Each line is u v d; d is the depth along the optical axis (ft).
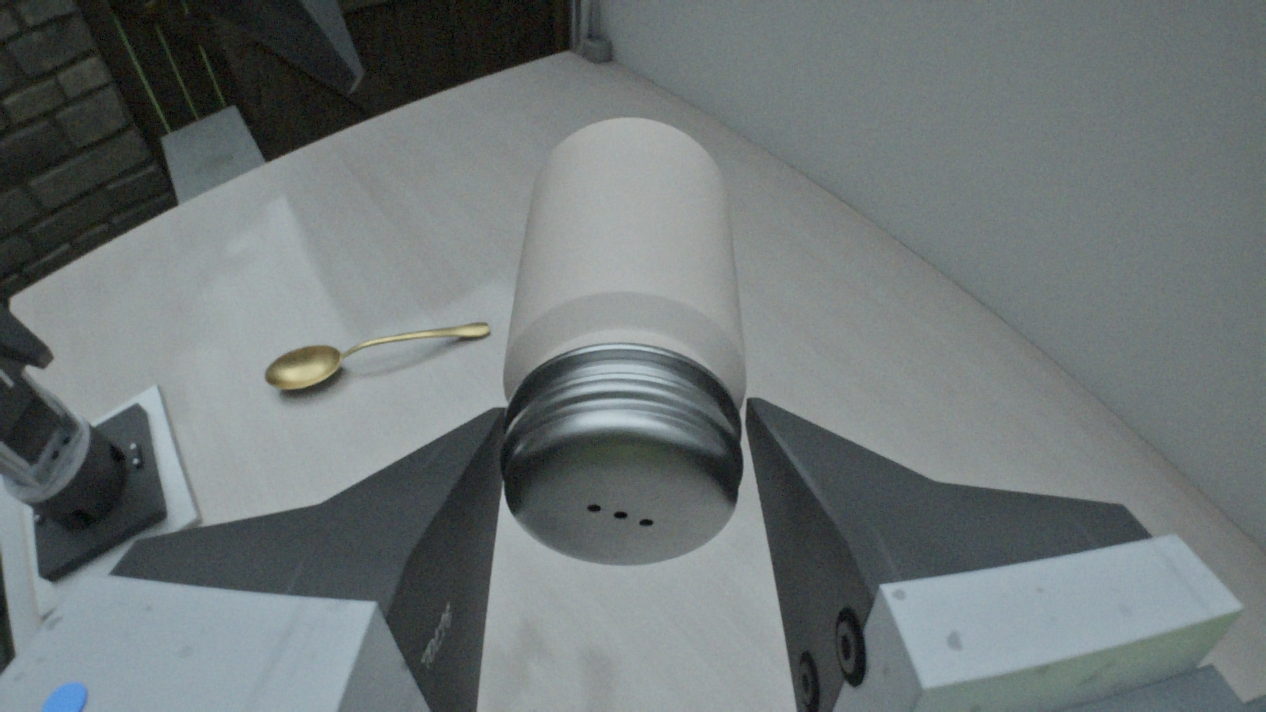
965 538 0.183
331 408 1.772
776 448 0.286
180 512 1.480
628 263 0.327
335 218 2.322
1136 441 1.856
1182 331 1.583
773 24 2.328
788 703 1.333
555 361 0.291
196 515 1.483
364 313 2.015
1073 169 1.665
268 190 2.435
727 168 2.655
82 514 1.384
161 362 1.828
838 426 1.842
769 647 1.420
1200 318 1.512
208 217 2.314
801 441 0.282
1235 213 1.292
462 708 0.224
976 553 0.176
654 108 2.956
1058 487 1.730
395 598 0.172
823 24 2.143
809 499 0.231
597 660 1.384
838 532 0.195
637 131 0.466
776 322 2.094
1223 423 1.567
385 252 2.207
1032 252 1.942
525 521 0.296
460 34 4.184
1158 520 1.655
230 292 2.046
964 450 1.807
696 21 2.649
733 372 0.338
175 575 0.172
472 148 2.656
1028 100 1.673
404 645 0.174
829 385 1.938
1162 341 1.658
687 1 2.617
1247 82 1.110
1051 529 0.181
